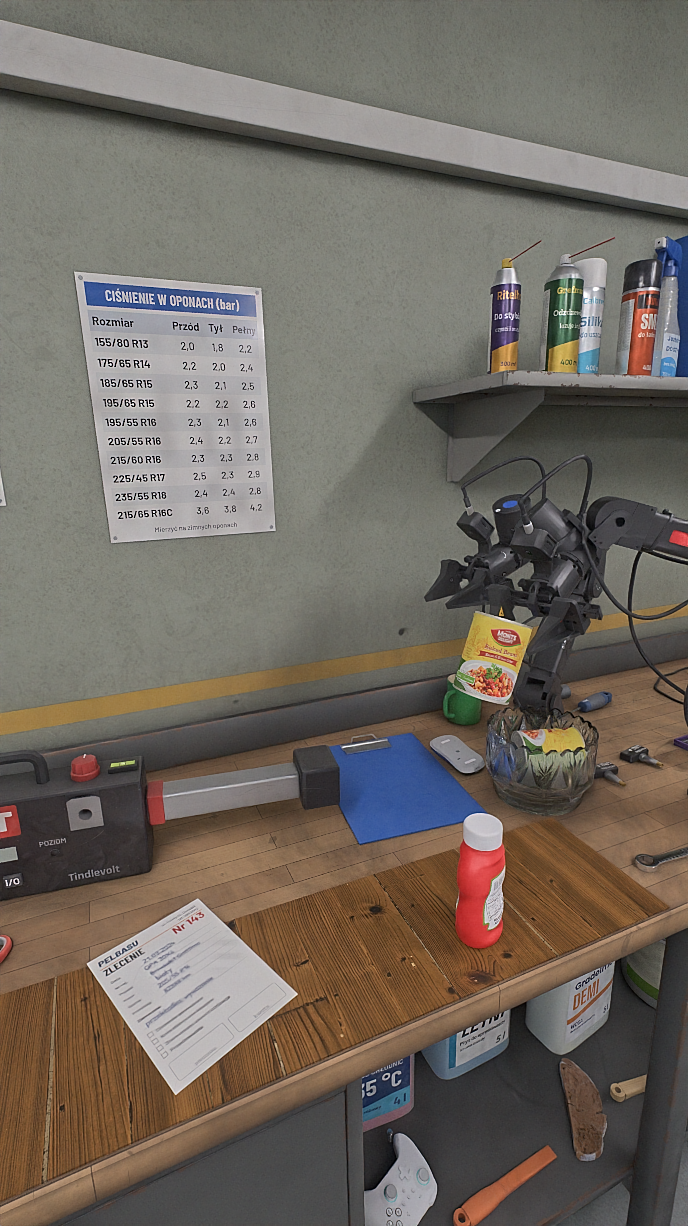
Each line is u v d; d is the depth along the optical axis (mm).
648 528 785
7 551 965
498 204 1161
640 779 1065
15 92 837
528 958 690
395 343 1144
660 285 1072
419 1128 1136
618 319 1340
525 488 1347
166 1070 572
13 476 944
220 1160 611
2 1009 641
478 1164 1077
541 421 1322
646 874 826
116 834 821
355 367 1124
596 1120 1132
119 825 818
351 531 1200
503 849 692
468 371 1221
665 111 1262
